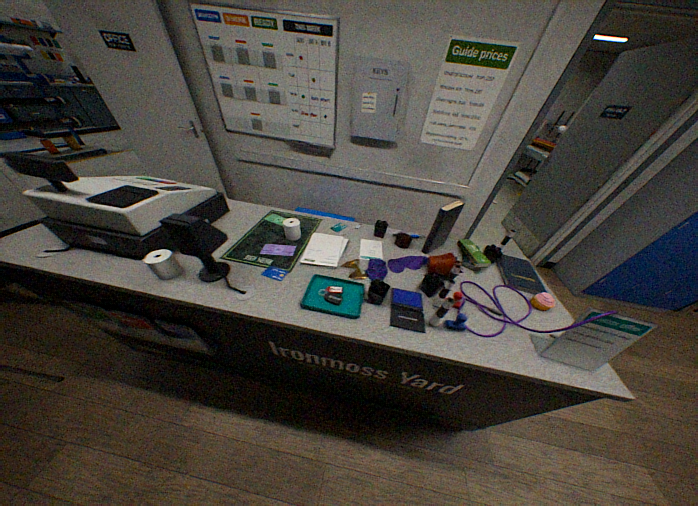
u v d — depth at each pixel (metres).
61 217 0.666
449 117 1.640
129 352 1.270
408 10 1.312
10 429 0.966
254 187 2.404
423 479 0.984
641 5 1.153
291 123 1.862
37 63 4.064
